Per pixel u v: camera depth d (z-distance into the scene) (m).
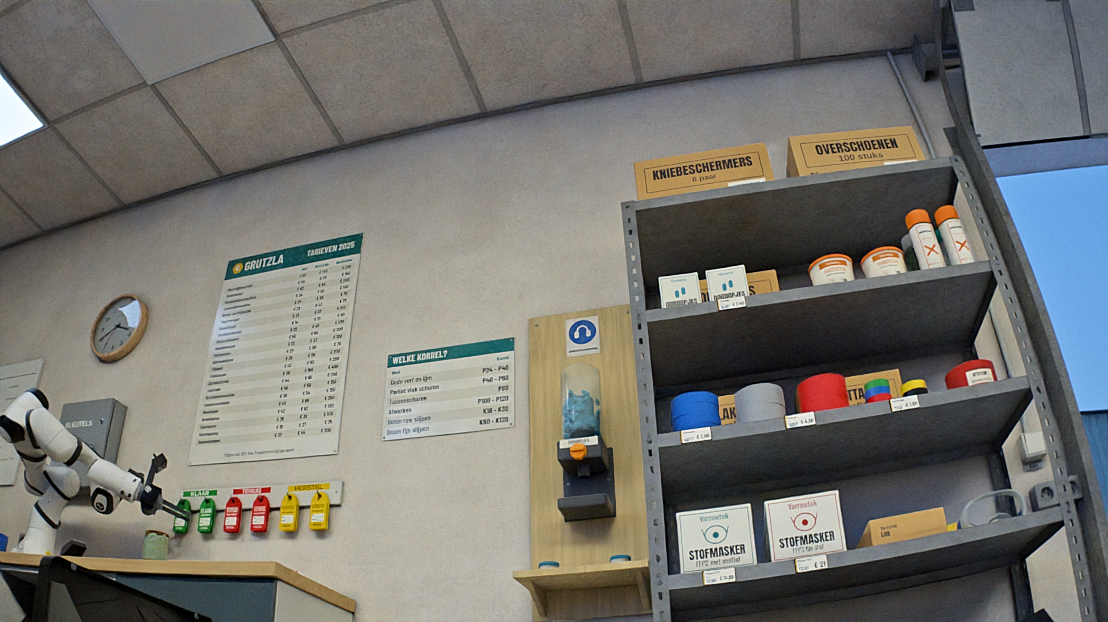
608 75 2.866
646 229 2.196
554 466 2.210
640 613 1.939
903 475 1.961
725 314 1.934
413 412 2.427
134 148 3.044
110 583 1.427
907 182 2.019
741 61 2.800
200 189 3.283
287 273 2.863
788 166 2.241
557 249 2.619
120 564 1.875
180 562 1.838
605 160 2.771
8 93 2.660
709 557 1.597
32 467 2.258
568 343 2.403
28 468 2.261
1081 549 1.345
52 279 3.288
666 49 2.758
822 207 2.115
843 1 2.536
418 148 3.038
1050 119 2.296
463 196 2.844
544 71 2.843
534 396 2.339
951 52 2.577
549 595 2.020
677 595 1.749
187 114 2.917
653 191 2.184
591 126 2.874
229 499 2.382
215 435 2.566
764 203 2.103
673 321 1.956
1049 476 1.832
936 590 1.779
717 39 2.712
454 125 3.056
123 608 1.445
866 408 1.651
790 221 2.169
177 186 3.281
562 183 2.763
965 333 2.046
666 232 2.208
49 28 2.437
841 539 1.542
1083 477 1.724
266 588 1.771
